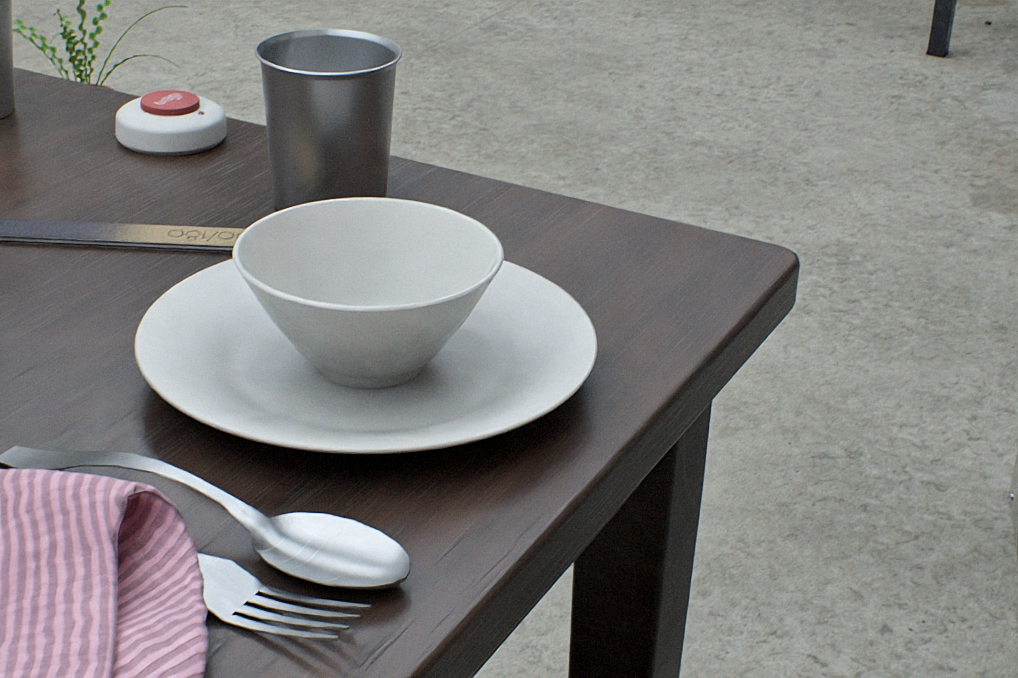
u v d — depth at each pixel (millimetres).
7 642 566
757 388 2334
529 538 646
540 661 1784
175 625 569
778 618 1868
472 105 3308
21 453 682
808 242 2785
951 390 2352
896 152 3171
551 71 3512
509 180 2972
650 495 899
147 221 895
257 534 628
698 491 938
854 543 2006
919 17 3967
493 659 1784
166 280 833
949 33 3689
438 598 610
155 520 604
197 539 637
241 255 725
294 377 740
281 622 588
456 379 744
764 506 2069
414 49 3604
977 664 1811
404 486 675
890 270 2699
